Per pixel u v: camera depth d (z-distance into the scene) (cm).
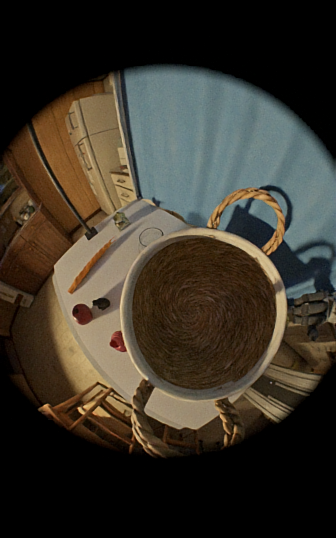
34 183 51.4
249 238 28.6
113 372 19.8
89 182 114.6
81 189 122.0
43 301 97.6
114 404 43.9
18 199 40.2
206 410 11.7
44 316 87.0
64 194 23.1
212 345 22.8
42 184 63.3
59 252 117.0
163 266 24.3
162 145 23.4
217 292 30.3
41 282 103.2
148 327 21.0
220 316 26.9
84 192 129.8
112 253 38.6
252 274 19.8
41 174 52.8
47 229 85.0
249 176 16.5
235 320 23.9
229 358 14.5
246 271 20.8
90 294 31.4
